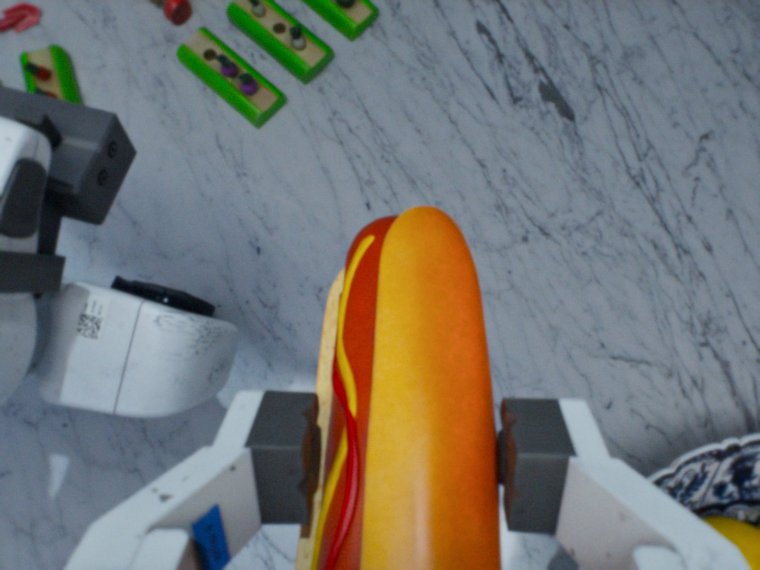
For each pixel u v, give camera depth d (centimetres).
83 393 26.3
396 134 54.4
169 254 50.7
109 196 28.4
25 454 46.6
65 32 54.5
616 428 49.9
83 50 54.2
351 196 52.9
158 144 52.8
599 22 58.3
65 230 50.6
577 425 9.8
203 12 55.8
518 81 56.4
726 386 51.3
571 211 53.9
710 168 55.7
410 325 10.9
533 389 50.2
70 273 49.8
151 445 47.3
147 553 7.4
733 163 55.9
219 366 30.5
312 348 49.8
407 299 11.2
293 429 9.7
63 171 26.0
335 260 51.5
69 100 51.1
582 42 57.7
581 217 53.8
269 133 53.7
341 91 55.0
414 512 9.3
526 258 52.6
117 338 26.2
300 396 10.5
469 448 10.1
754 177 55.8
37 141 22.6
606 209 54.1
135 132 52.9
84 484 46.4
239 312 50.0
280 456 9.4
